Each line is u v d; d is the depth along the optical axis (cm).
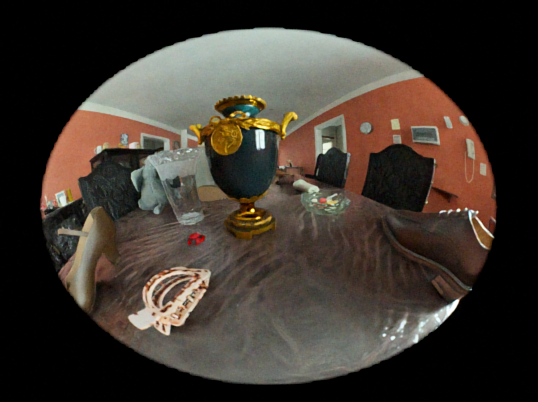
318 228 23.3
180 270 10.0
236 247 18.6
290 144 459.7
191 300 6.7
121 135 80.3
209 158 14.8
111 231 10.4
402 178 39.7
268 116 272.0
